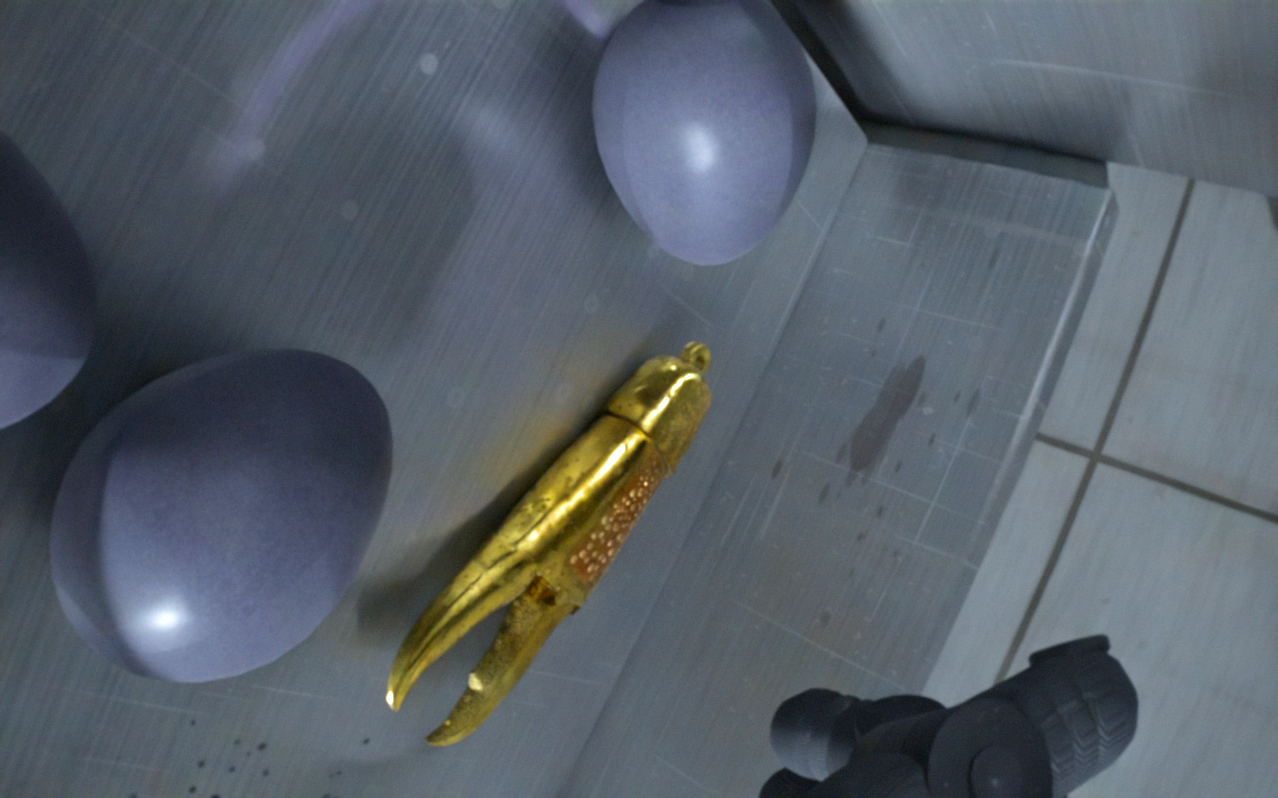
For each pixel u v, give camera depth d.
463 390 0.265
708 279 0.328
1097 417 0.314
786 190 0.250
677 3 0.230
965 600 0.319
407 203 0.235
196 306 0.203
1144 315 0.315
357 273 0.231
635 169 0.243
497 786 0.325
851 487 0.334
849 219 0.372
